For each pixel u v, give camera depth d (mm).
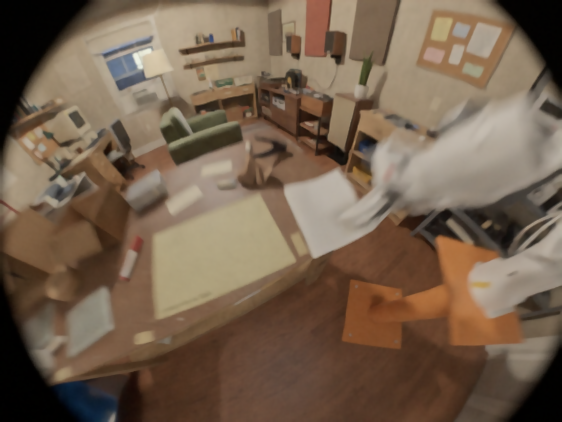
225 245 381
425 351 775
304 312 1007
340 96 1461
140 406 510
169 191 507
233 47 2036
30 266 172
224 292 312
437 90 902
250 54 2272
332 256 1264
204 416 561
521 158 68
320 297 1069
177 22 1323
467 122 121
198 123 1787
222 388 685
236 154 640
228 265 350
